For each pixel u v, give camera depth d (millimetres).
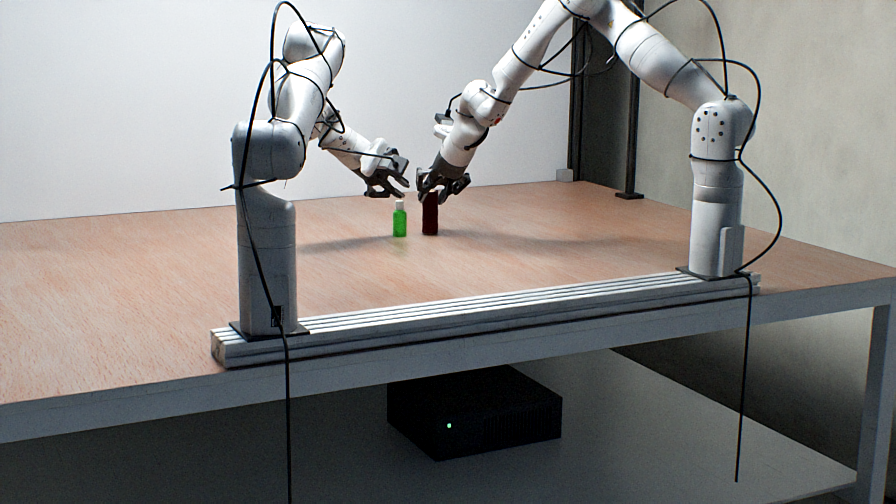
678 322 2136
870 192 2938
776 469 2583
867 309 2983
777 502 2427
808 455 2662
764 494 2454
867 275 2369
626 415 2898
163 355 1808
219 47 2931
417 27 3170
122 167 2884
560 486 2481
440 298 2156
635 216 2951
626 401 2996
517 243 2625
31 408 1613
